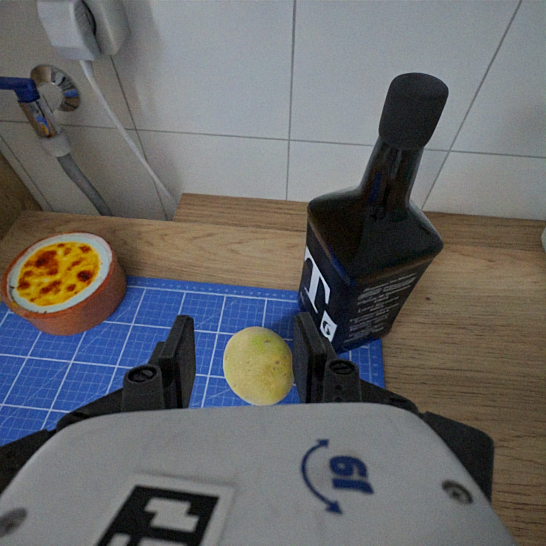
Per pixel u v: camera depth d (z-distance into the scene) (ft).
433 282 1.464
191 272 1.488
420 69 1.200
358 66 1.213
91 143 1.593
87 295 1.252
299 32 1.148
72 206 1.952
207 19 1.145
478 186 1.563
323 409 0.305
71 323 1.257
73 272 1.308
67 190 1.854
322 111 1.358
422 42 1.134
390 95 0.642
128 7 1.141
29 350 1.281
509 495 1.038
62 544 0.187
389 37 1.132
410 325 1.351
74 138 1.581
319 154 1.516
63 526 0.197
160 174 1.699
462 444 0.333
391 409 0.308
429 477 0.235
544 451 1.105
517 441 1.121
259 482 0.222
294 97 1.325
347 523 0.197
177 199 1.824
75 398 1.184
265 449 0.251
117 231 1.616
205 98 1.364
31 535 0.194
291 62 1.225
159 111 1.430
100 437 0.268
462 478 0.238
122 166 1.683
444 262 1.524
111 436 0.269
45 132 1.323
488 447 0.330
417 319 1.366
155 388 0.367
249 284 1.454
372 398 0.385
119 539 0.186
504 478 1.062
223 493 0.212
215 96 1.354
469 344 1.308
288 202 1.728
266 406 0.309
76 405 1.172
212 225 1.640
